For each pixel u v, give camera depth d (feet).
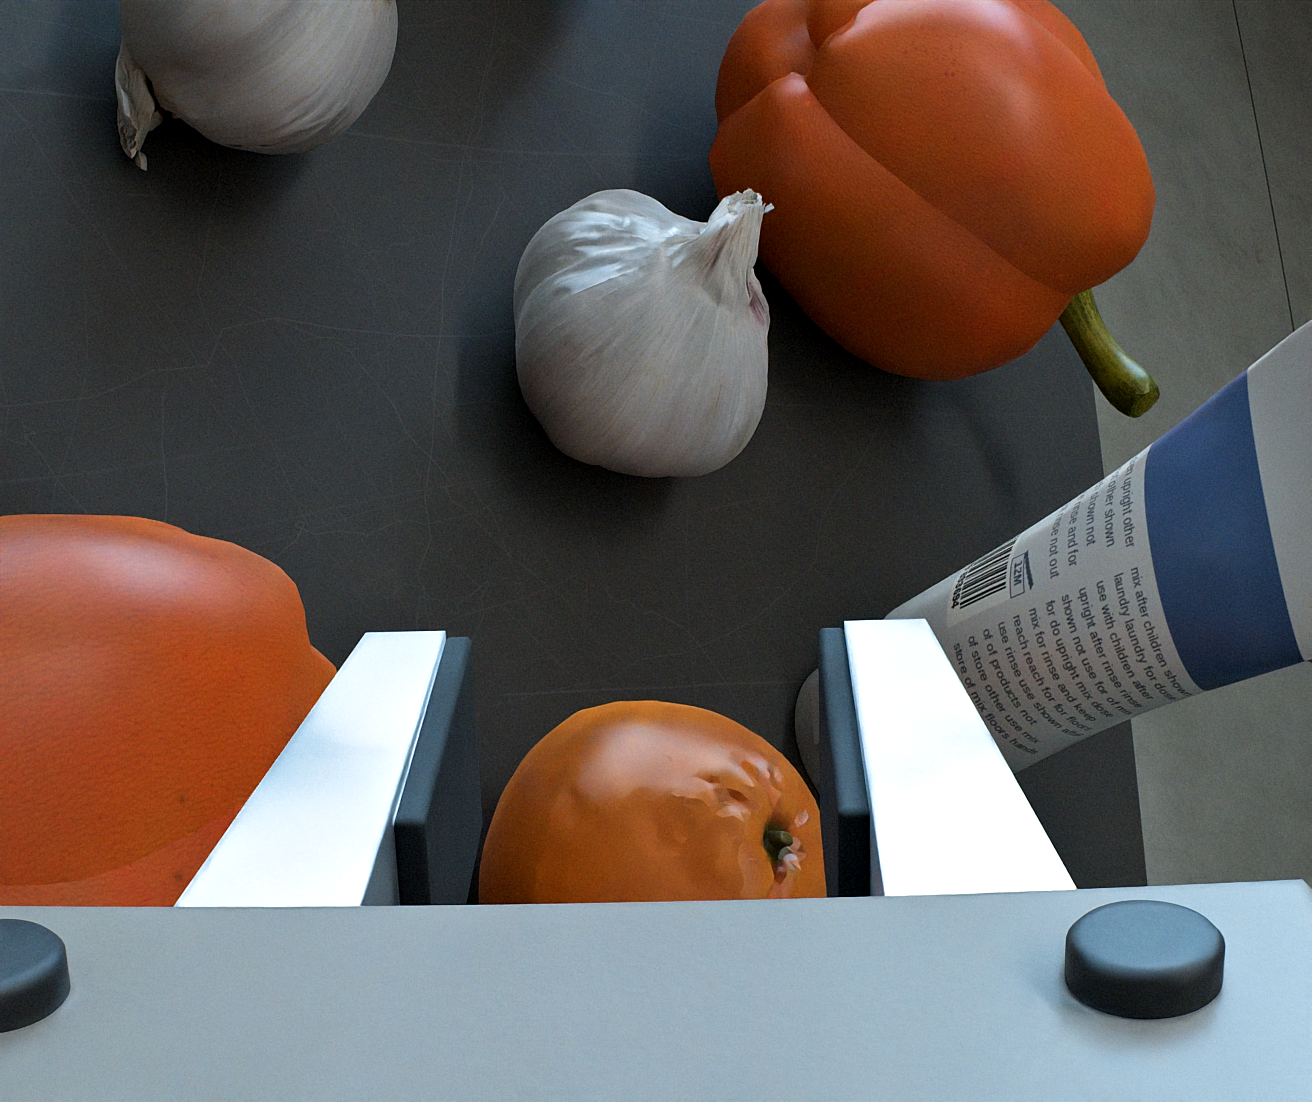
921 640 0.574
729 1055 0.274
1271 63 8.022
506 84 1.516
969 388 1.705
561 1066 0.273
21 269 1.227
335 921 0.308
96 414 1.224
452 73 1.489
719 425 1.366
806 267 1.522
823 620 1.517
